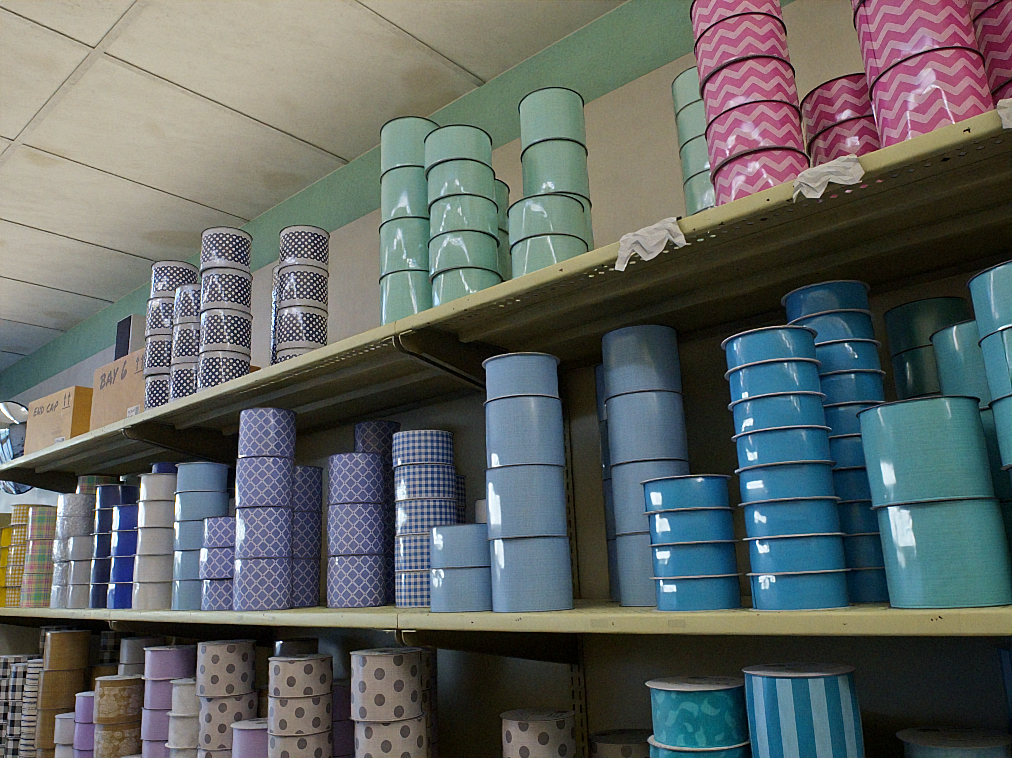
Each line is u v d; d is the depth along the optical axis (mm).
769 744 825
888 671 1155
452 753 1694
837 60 1507
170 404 1846
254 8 1863
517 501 1120
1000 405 749
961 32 839
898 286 1230
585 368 1626
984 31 923
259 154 2507
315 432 2194
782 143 955
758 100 966
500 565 1121
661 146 1754
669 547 957
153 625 1952
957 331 891
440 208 1326
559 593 1103
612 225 1810
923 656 1127
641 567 1113
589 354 1587
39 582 2374
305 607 1659
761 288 1195
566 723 1216
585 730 1479
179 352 1912
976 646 1084
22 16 1841
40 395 4238
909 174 891
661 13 1813
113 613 1876
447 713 1723
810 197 868
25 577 2381
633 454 1153
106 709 1882
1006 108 748
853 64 1484
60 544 2230
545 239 1173
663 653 1404
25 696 2219
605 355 1229
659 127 1766
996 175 864
